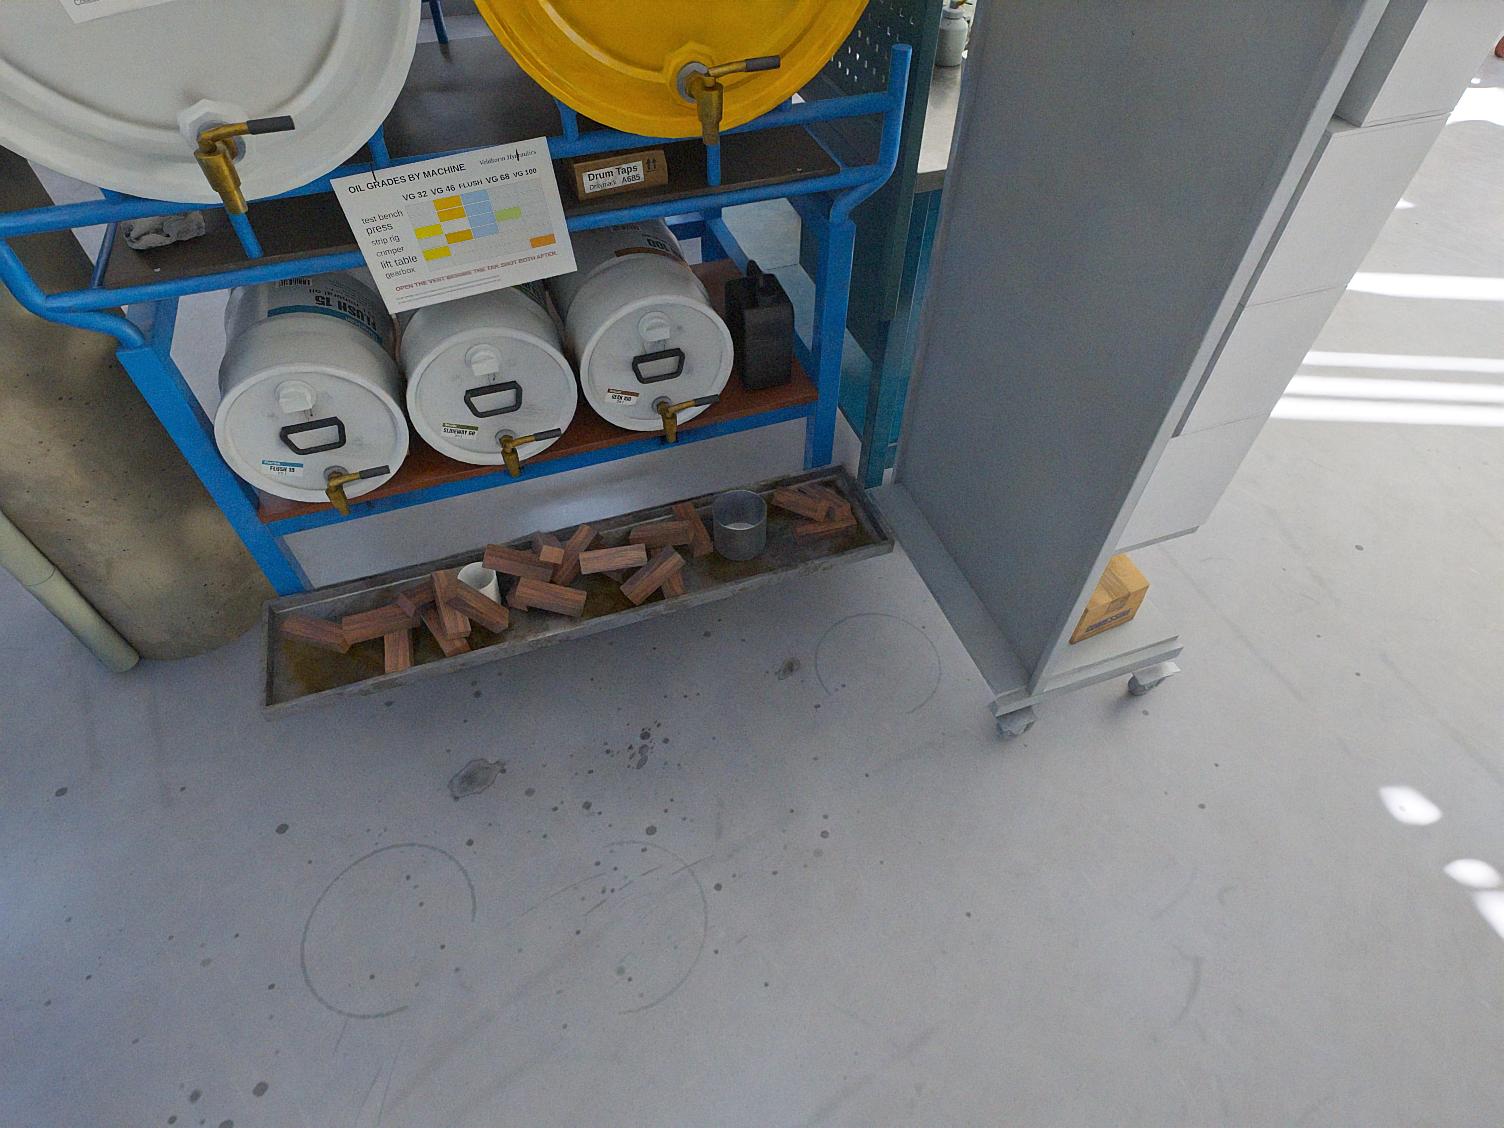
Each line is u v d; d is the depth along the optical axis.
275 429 1.396
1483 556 2.111
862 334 2.018
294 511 1.520
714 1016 1.422
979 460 1.637
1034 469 1.466
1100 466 1.294
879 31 1.476
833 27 1.191
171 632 1.820
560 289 1.631
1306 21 0.825
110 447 1.516
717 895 1.553
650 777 1.706
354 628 1.561
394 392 1.466
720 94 1.114
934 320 1.668
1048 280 1.300
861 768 1.722
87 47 0.942
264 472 1.446
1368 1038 1.406
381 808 1.659
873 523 1.816
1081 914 1.535
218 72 0.997
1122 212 1.119
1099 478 1.303
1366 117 0.875
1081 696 1.837
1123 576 1.670
